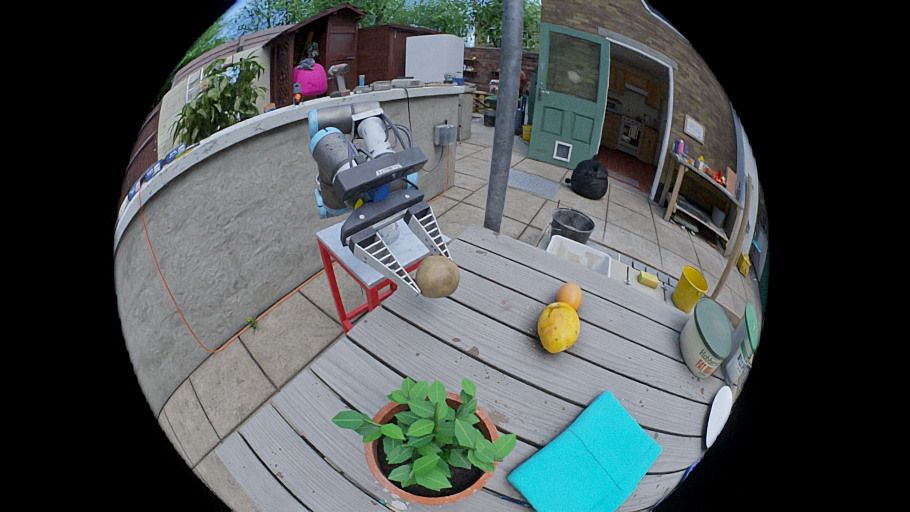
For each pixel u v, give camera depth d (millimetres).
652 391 294
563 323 346
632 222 2310
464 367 355
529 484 206
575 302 409
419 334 397
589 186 2522
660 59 1708
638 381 319
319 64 3692
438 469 141
